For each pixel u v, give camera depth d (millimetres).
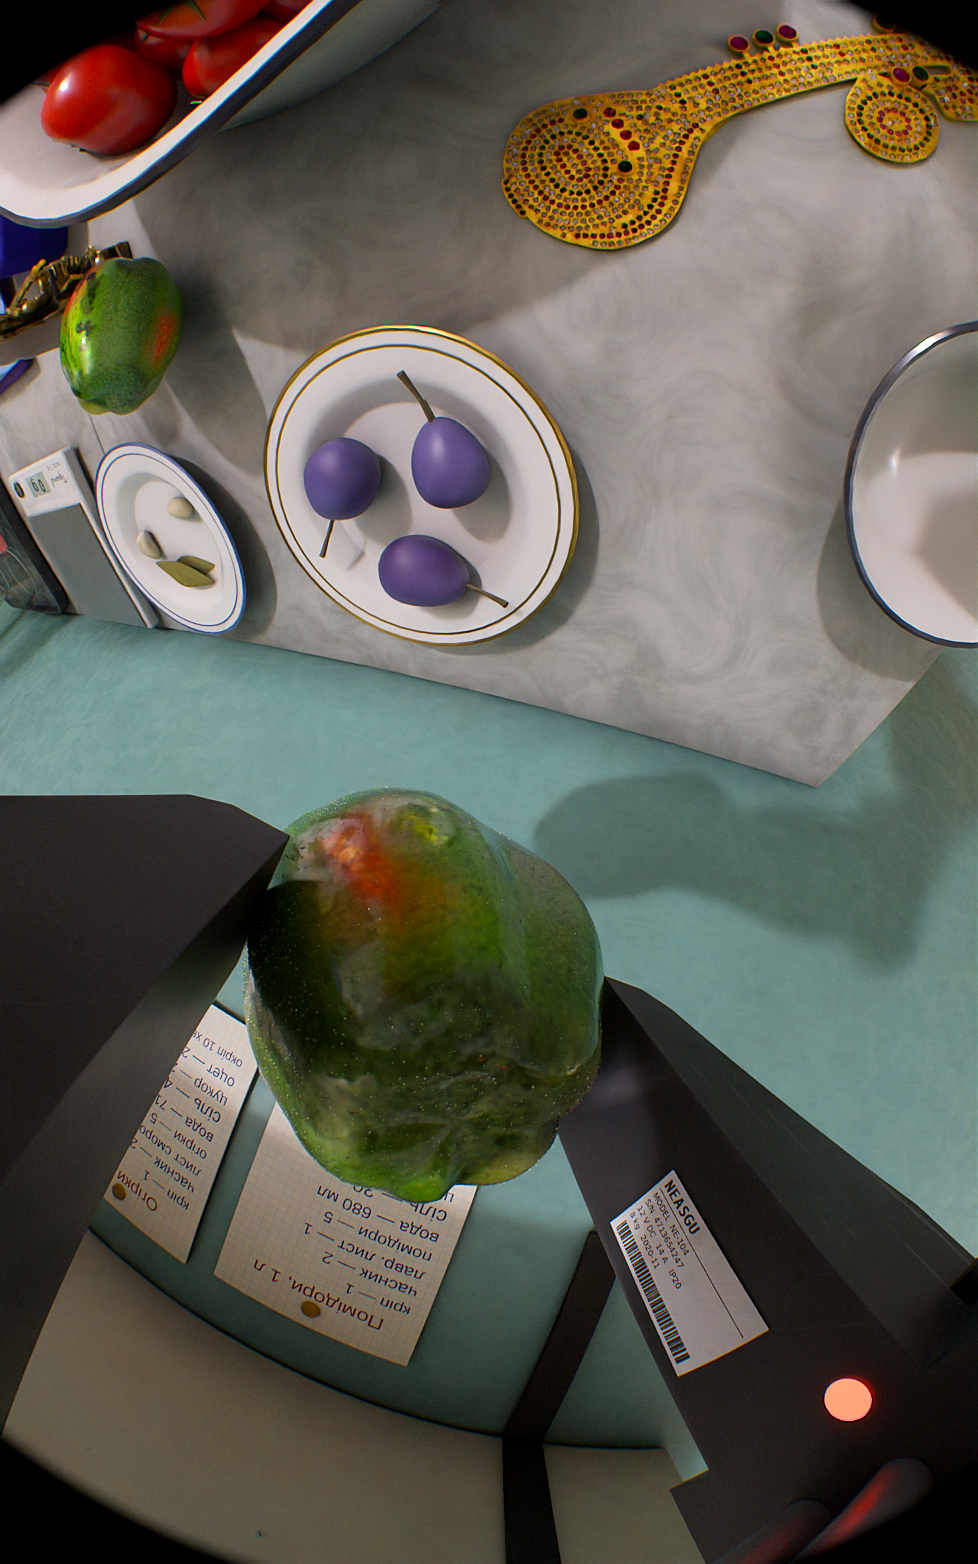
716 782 277
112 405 107
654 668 244
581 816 260
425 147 55
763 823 260
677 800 268
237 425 172
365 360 126
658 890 234
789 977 204
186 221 69
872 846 251
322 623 295
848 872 240
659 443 144
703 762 286
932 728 327
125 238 66
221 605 280
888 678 186
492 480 175
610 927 222
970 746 318
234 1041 171
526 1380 81
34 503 218
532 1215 138
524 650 264
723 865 243
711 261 78
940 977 193
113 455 174
